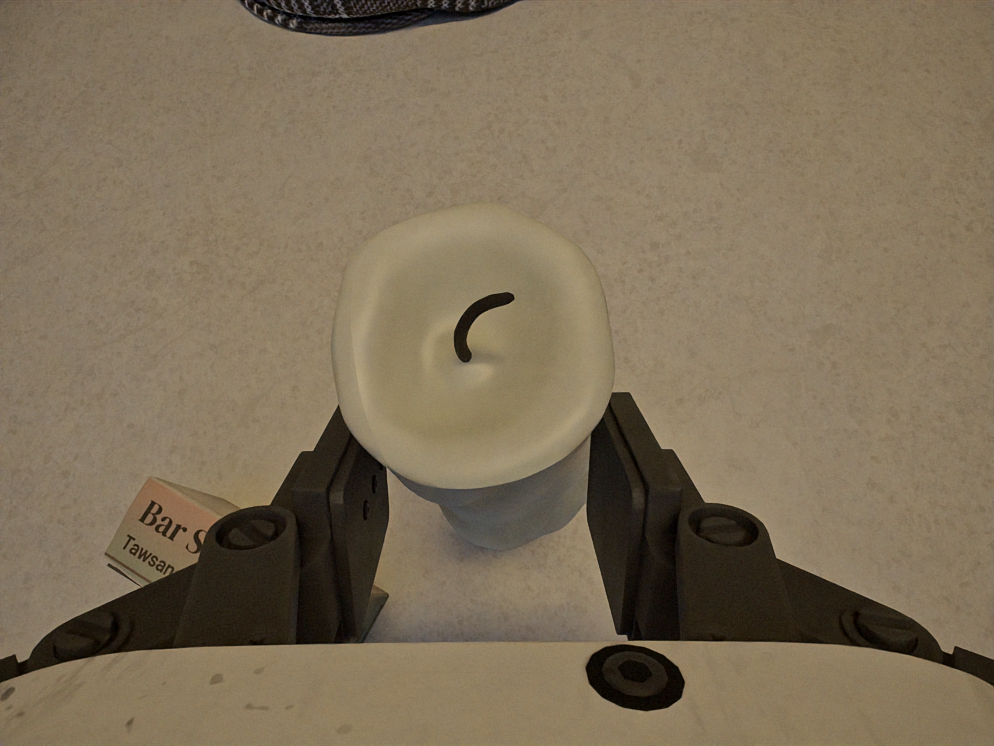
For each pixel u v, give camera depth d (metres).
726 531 0.088
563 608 0.281
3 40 0.403
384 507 0.131
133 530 0.235
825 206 0.342
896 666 0.056
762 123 0.361
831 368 0.313
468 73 0.381
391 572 0.289
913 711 0.051
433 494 0.104
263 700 0.051
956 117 0.358
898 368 0.312
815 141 0.356
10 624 0.288
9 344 0.334
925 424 0.302
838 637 0.075
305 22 0.389
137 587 0.291
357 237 0.347
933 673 0.055
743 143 0.358
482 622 0.281
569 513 0.186
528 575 0.287
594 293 0.091
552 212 0.348
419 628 0.281
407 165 0.361
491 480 0.085
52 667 0.056
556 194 0.351
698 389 0.312
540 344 0.093
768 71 0.373
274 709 0.050
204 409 0.318
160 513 0.236
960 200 0.341
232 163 0.366
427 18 0.396
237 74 0.387
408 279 0.096
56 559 0.297
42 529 0.301
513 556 0.289
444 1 0.376
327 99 0.379
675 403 0.310
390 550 0.292
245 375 0.323
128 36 0.401
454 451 0.087
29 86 0.390
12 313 0.340
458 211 0.097
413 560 0.290
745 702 0.051
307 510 0.092
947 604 0.276
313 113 0.376
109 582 0.292
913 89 0.365
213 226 0.353
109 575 0.293
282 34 0.396
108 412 0.319
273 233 0.350
